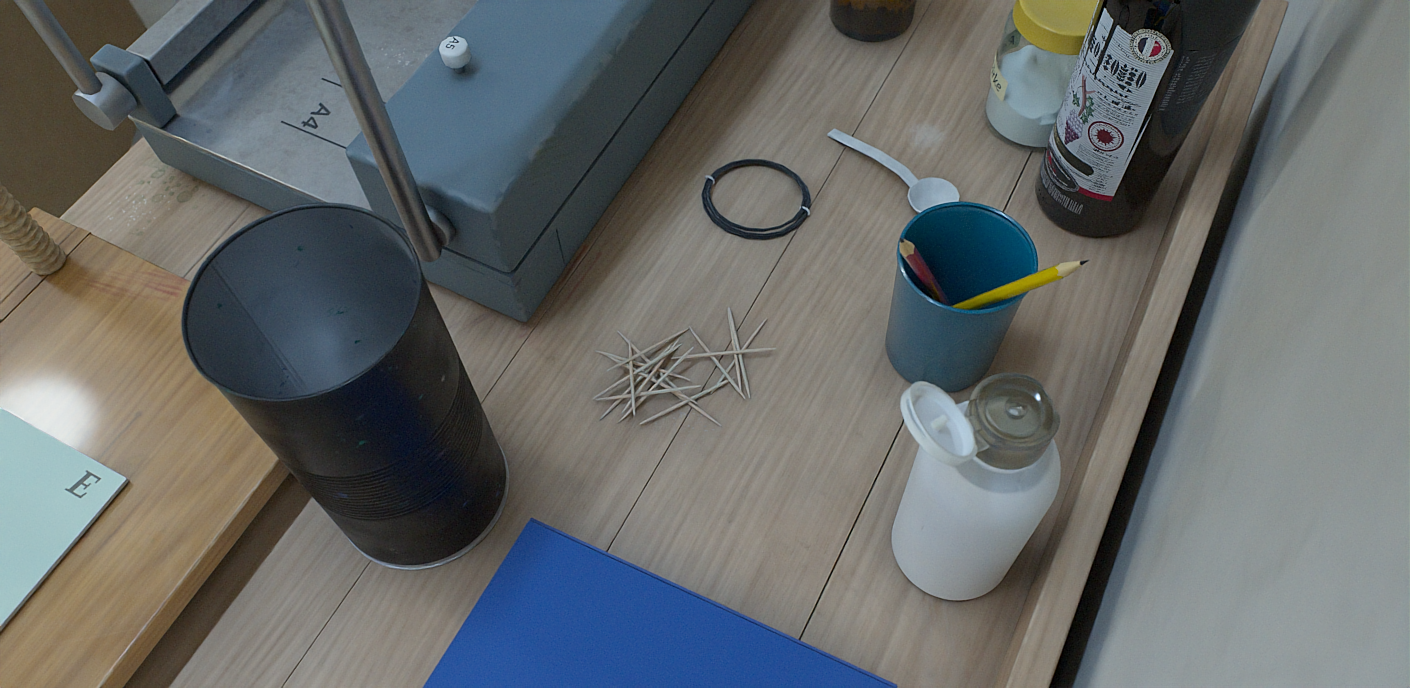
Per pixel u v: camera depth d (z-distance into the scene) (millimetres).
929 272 552
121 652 529
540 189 604
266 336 509
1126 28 552
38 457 583
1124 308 657
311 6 447
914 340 595
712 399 636
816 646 557
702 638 543
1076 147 633
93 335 629
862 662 552
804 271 682
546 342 662
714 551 587
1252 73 680
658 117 721
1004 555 508
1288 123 626
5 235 619
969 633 557
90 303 641
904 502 535
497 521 602
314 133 687
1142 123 591
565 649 540
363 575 588
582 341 662
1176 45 542
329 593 584
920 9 803
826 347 652
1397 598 224
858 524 591
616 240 702
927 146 732
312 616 577
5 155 1577
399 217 622
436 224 587
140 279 649
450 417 501
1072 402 625
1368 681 221
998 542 489
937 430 432
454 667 535
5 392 611
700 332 661
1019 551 522
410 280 501
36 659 529
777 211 708
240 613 580
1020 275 583
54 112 1709
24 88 1635
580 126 619
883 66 773
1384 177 373
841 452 615
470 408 528
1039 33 648
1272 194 577
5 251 665
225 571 593
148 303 639
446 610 576
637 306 674
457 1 747
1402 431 260
